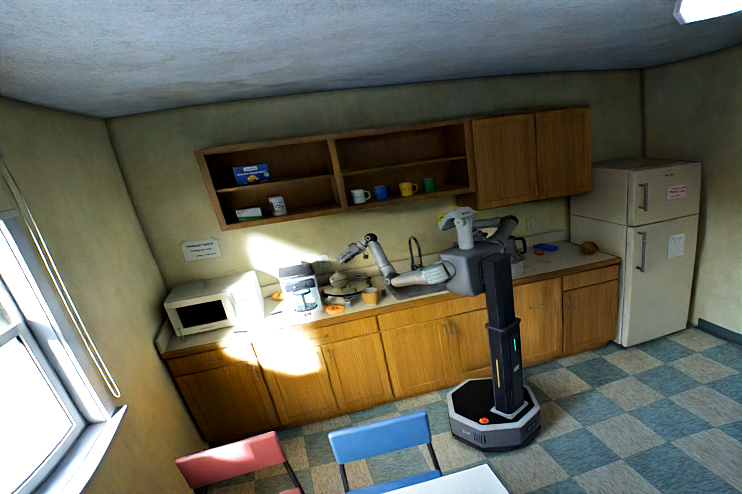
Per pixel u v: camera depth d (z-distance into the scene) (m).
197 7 0.810
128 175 2.462
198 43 1.089
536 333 2.884
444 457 2.303
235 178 2.617
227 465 1.567
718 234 2.895
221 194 2.626
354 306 2.558
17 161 1.367
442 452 2.344
